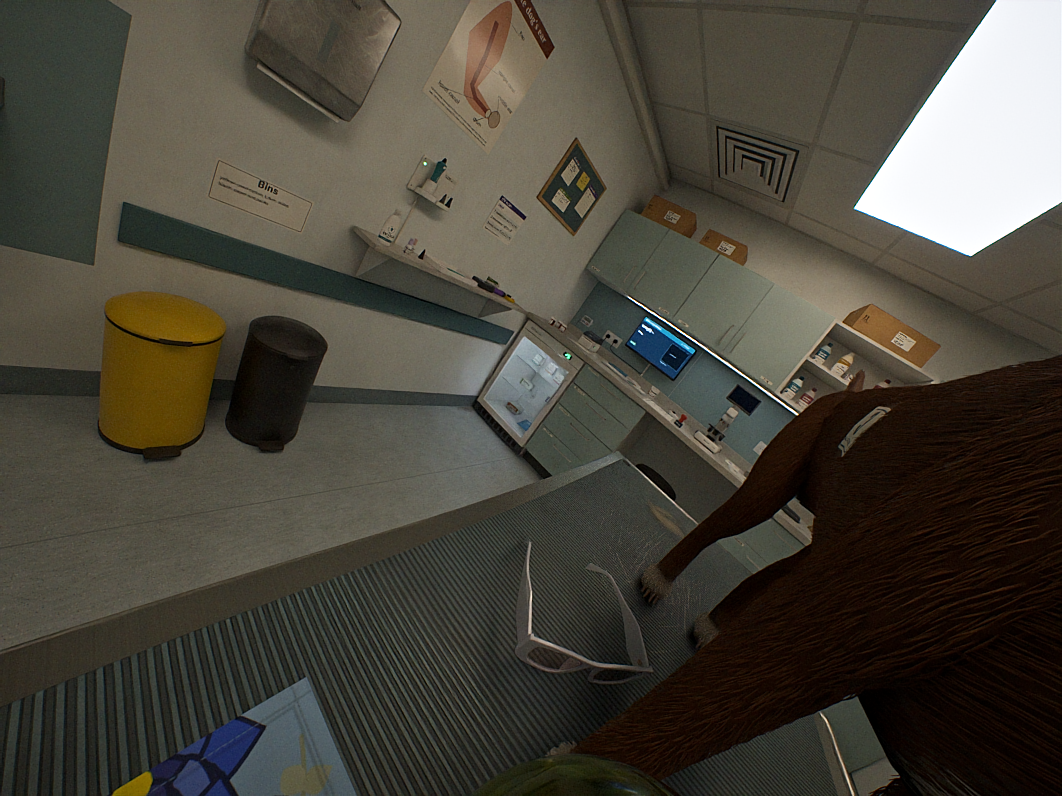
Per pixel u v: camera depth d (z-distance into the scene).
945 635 0.077
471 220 1.552
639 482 0.823
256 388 1.061
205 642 0.153
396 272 1.467
